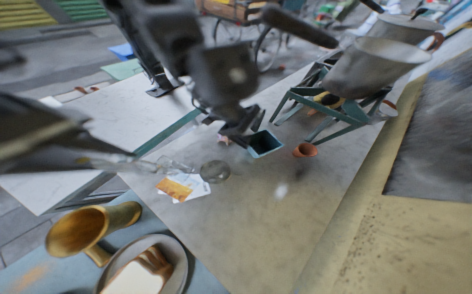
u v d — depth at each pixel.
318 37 0.162
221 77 0.101
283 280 0.228
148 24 0.108
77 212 0.235
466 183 0.206
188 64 0.113
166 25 0.109
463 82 0.413
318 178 0.339
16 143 0.087
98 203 0.372
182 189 0.301
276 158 0.365
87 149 0.124
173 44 0.109
